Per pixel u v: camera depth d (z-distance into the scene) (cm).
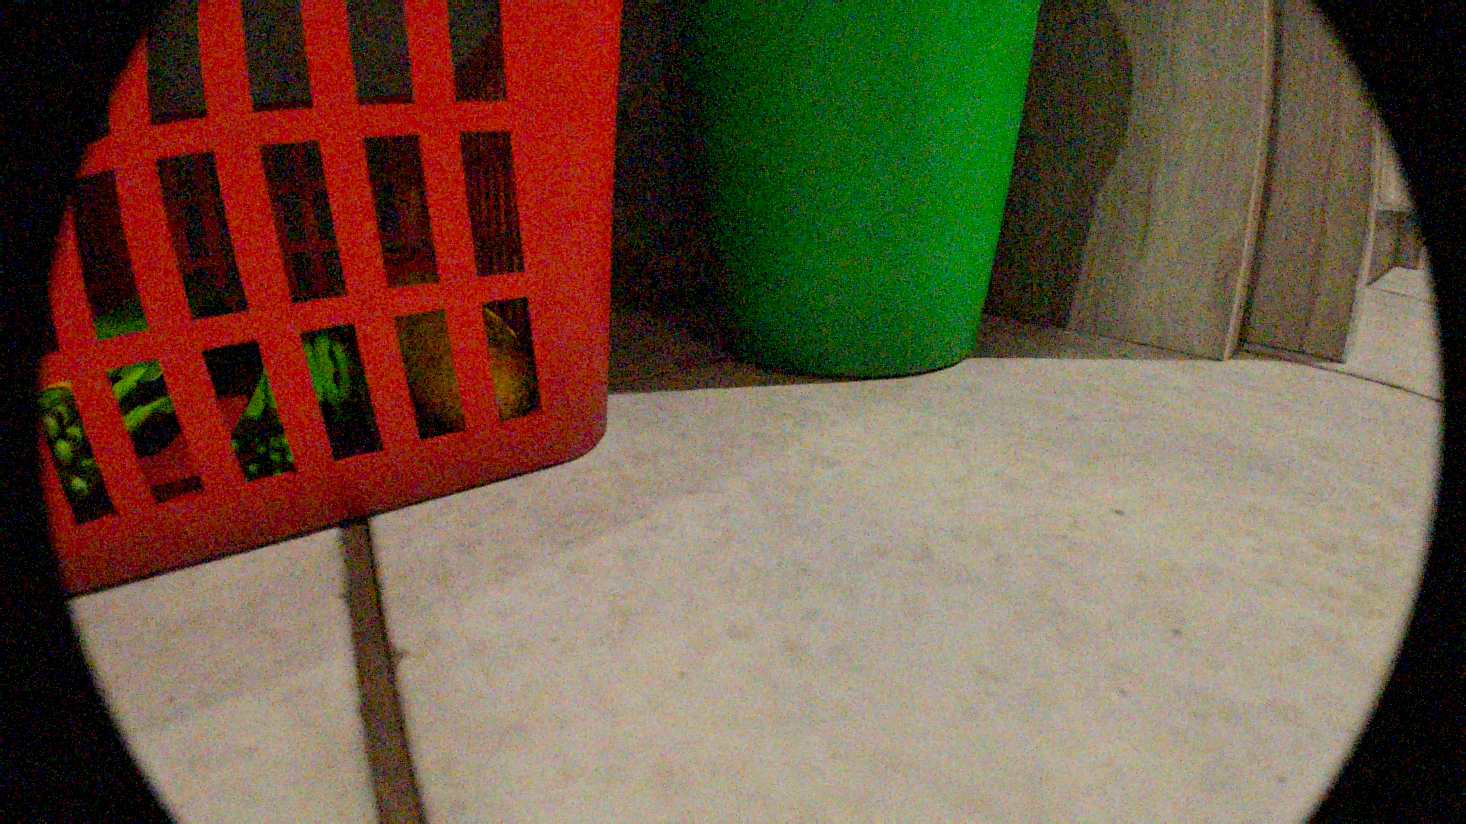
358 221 14.2
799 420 23.1
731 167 25.8
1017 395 24.8
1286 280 29.2
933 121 22.6
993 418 22.6
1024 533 15.2
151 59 40.5
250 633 12.3
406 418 16.6
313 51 12.4
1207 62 25.5
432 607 13.3
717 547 15.2
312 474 15.6
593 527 16.4
